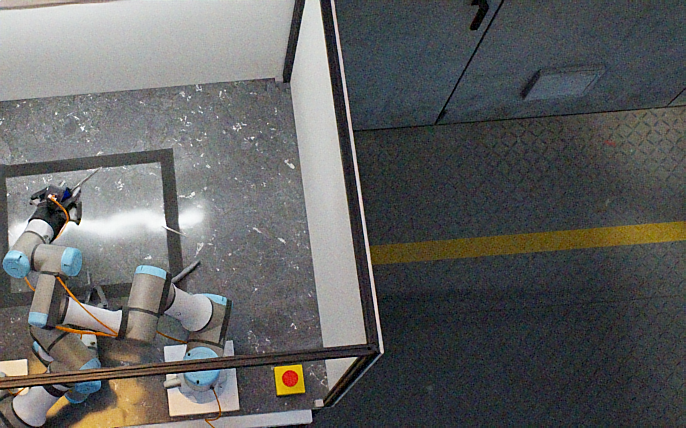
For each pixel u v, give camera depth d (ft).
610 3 9.805
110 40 8.887
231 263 9.395
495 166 12.615
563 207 12.465
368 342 6.508
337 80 7.025
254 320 9.247
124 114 9.807
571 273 12.236
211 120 9.787
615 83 11.656
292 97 9.815
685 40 10.722
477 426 11.741
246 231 9.479
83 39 8.825
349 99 11.483
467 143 12.700
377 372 11.916
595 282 12.205
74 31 8.676
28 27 8.539
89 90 9.805
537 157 12.646
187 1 8.371
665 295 12.158
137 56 9.222
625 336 12.023
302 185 9.602
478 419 11.762
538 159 12.639
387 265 12.272
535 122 12.774
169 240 9.457
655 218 12.422
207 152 9.696
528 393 11.843
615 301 12.140
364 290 6.600
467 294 12.170
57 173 9.644
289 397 9.054
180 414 8.964
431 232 12.384
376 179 12.574
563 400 11.819
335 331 8.362
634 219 12.420
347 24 9.782
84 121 9.789
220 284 9.341
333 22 7.131
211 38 9.023
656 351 11.973
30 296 9.315
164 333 9.217
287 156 9.682
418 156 12.655
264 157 9.680
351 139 6.889
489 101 11.862
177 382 8.866
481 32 10.169
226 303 8.611
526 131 12.742
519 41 10.429
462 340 12.017
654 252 12.304
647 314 12.095
